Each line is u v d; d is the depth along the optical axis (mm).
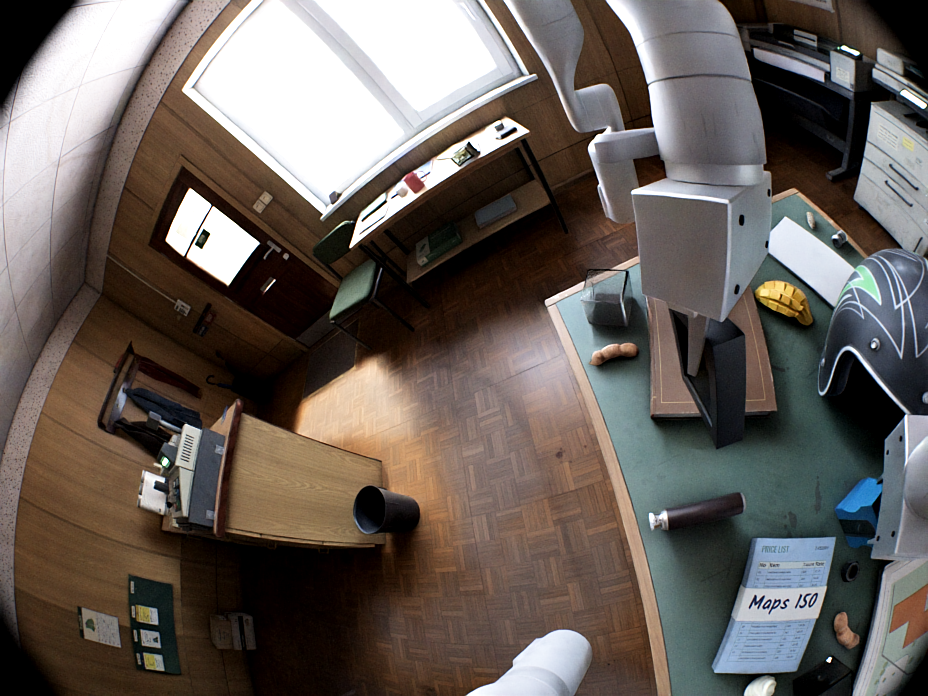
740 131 85
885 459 101
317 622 1399
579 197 1867
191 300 2072
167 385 2168
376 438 1839
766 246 151
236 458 949
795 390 302
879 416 166
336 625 1327
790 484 258
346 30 923
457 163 1315
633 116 1483
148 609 961
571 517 1075
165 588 1251
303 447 1284
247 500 912
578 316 587
